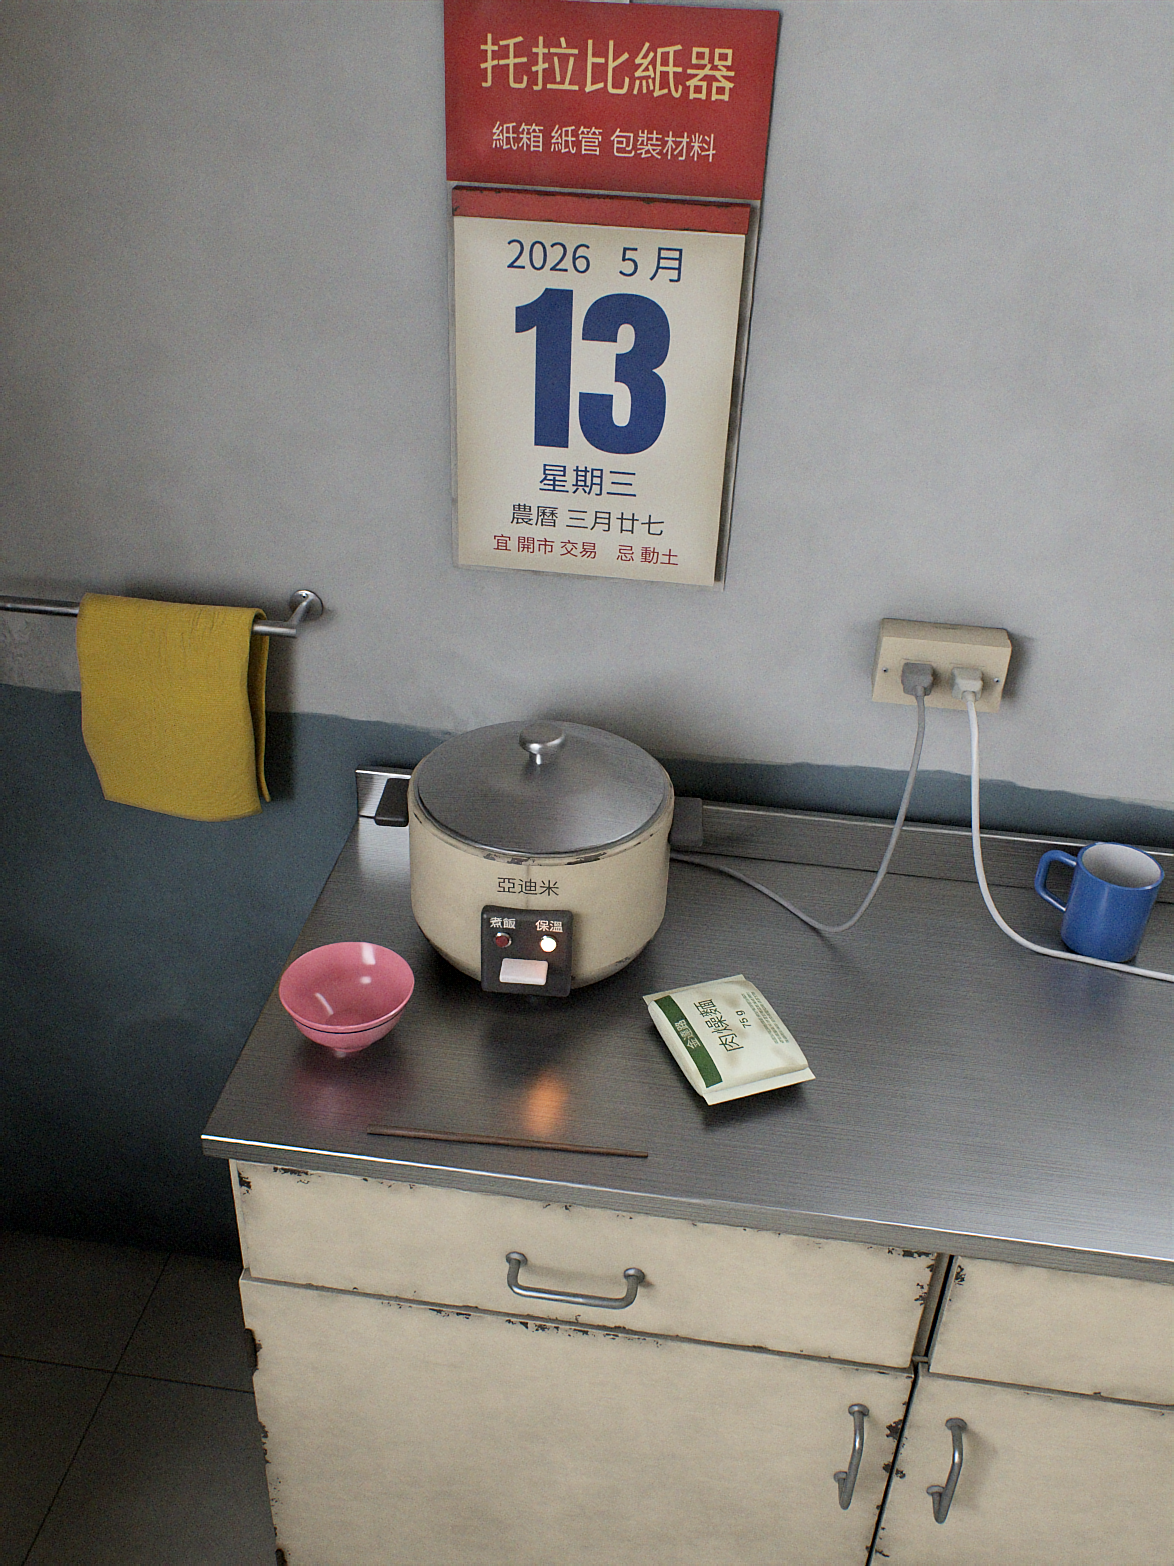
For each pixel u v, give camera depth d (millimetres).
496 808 1234
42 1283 2003
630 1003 1309
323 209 1256
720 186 1196
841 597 1383
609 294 1240
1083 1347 1163
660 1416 1288
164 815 1637
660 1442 1309
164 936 1736
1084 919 1370
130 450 1403
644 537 1357
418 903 1309
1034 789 1465
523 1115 1185
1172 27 1098
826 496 1331
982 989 1344
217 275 1300
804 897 1458
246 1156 1159
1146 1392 1182
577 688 1476
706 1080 1191
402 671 1494
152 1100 1893
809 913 1435
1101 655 1378
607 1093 1210
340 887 1443
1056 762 1445
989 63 1127
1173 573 1325
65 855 1689
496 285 1250
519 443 1324
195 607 1415
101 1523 1716
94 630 1419
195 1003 1788
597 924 1250
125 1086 1886
